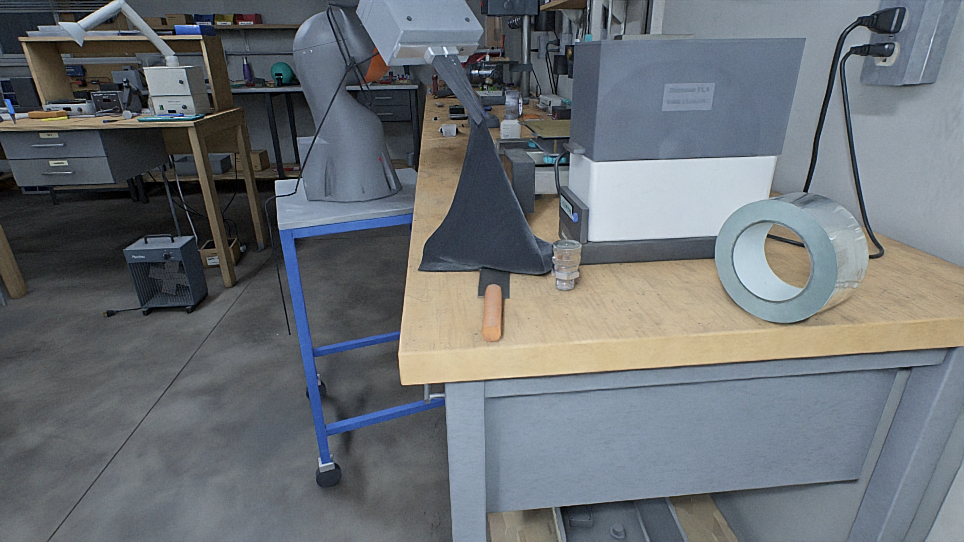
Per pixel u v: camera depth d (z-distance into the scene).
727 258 0.523
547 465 0.624
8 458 1.568
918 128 0.664
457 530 0.590
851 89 0.767
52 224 3.741
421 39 0.595
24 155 2.362
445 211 0.854
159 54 4.370
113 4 2.281
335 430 1.385
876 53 0.640
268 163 4.631
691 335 0.479
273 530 1.319
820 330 0.491
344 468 1.512
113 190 4.228
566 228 0.680
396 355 2.069
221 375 1.957
